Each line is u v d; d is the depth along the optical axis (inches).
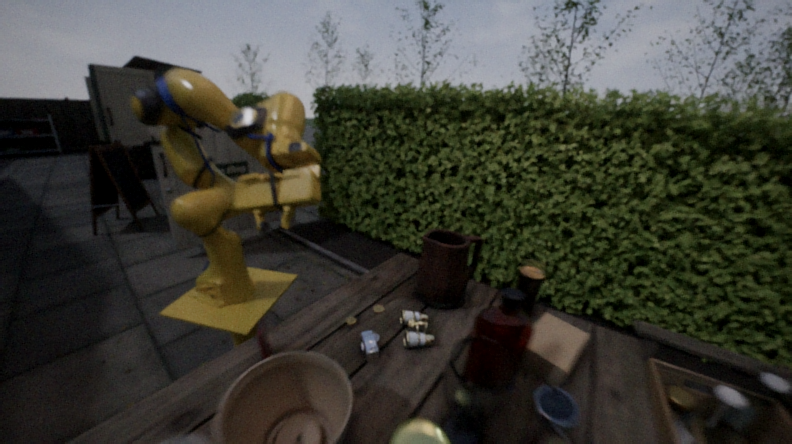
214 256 30.45
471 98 69.64
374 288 28.17
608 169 55.58
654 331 29.27
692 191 48.75
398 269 32.19
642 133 51.19
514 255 73.78
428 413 15.58
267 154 20.07
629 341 21.91
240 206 20.87
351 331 21.94
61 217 100.07
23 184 142.03
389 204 93.90
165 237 92.53
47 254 72.43
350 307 24.92
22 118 234.26
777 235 41.60
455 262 23.69
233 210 30.69
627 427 14.59
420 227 90.56
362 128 91.45
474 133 71.03
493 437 14.24
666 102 45.33
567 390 17.29
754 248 43.65
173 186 73.89
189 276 71.66
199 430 12.90
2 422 29.95
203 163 29.04
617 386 17.50
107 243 83.56
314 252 93.12
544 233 66.00
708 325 52.22
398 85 79.06
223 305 31.91
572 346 18.90
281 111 21.34
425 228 92.03
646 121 48.46
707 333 50.09
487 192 72.18
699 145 44.85
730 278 45.32
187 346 49.18
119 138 97.16
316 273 80.80
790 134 37.27
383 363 19.13
